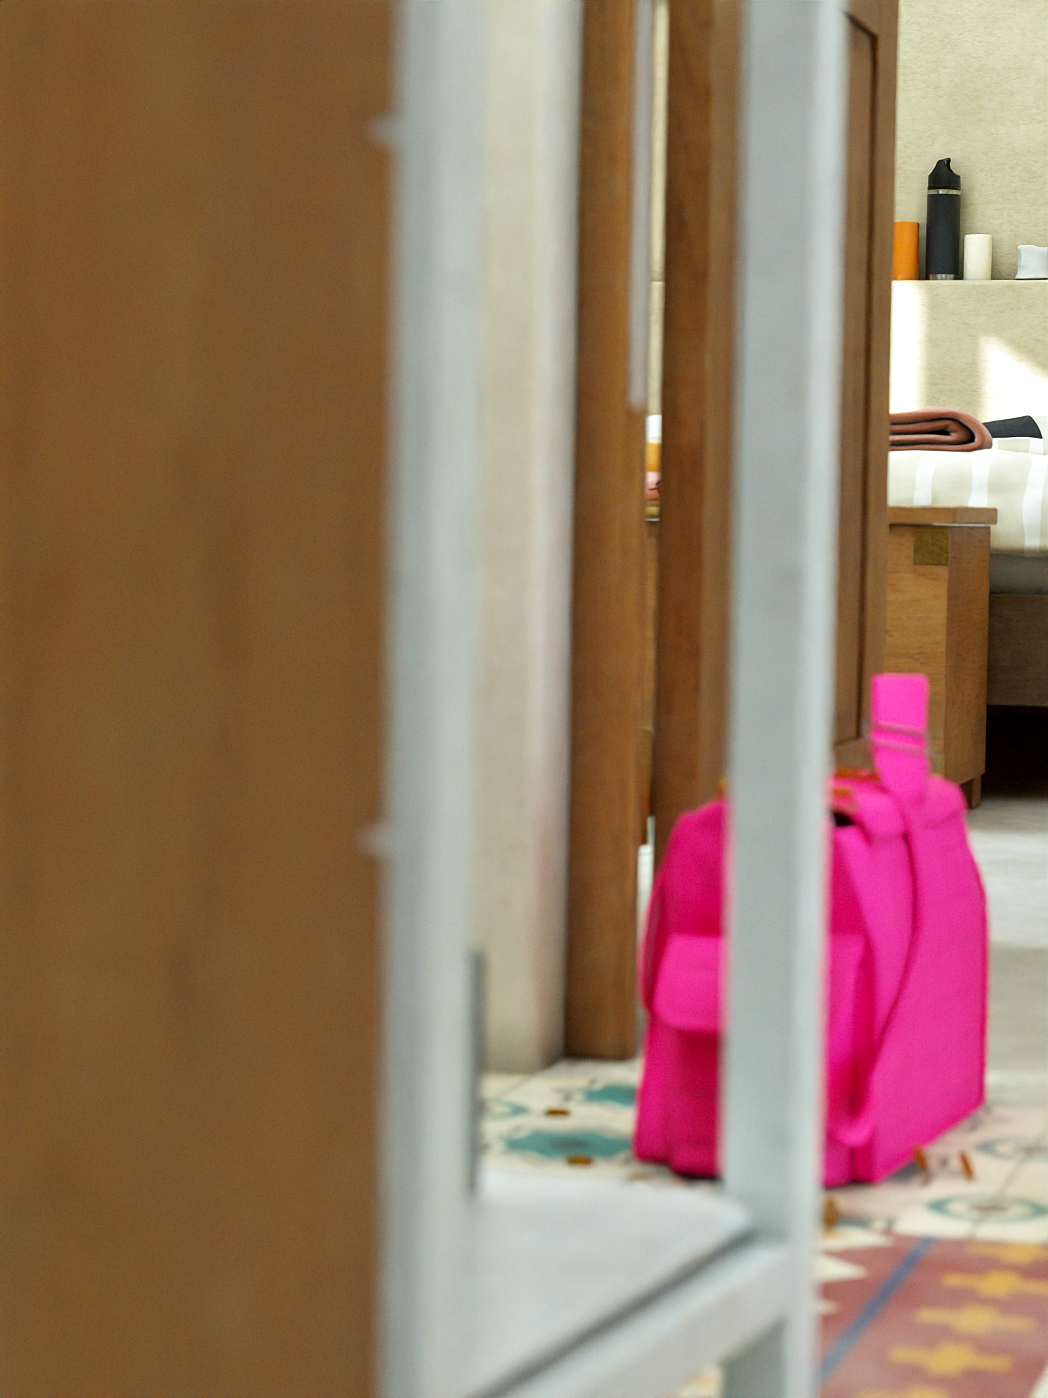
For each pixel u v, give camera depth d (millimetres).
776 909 1276
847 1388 1569
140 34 728
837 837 2064
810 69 1254
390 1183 950
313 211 837
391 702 942
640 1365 1124
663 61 7240
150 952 750
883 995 2078
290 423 826
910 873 2162
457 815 955
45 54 681
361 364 877
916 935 2159
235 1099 805
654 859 2584
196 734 773
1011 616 4868
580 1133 2230
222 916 792
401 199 933
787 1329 1283
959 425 5175
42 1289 699
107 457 718
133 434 731
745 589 1275
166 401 749
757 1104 1283
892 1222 1963
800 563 1266
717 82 2549
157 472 745
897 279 7019
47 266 685
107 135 712
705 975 2066
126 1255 742
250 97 793
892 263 3311
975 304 6945
